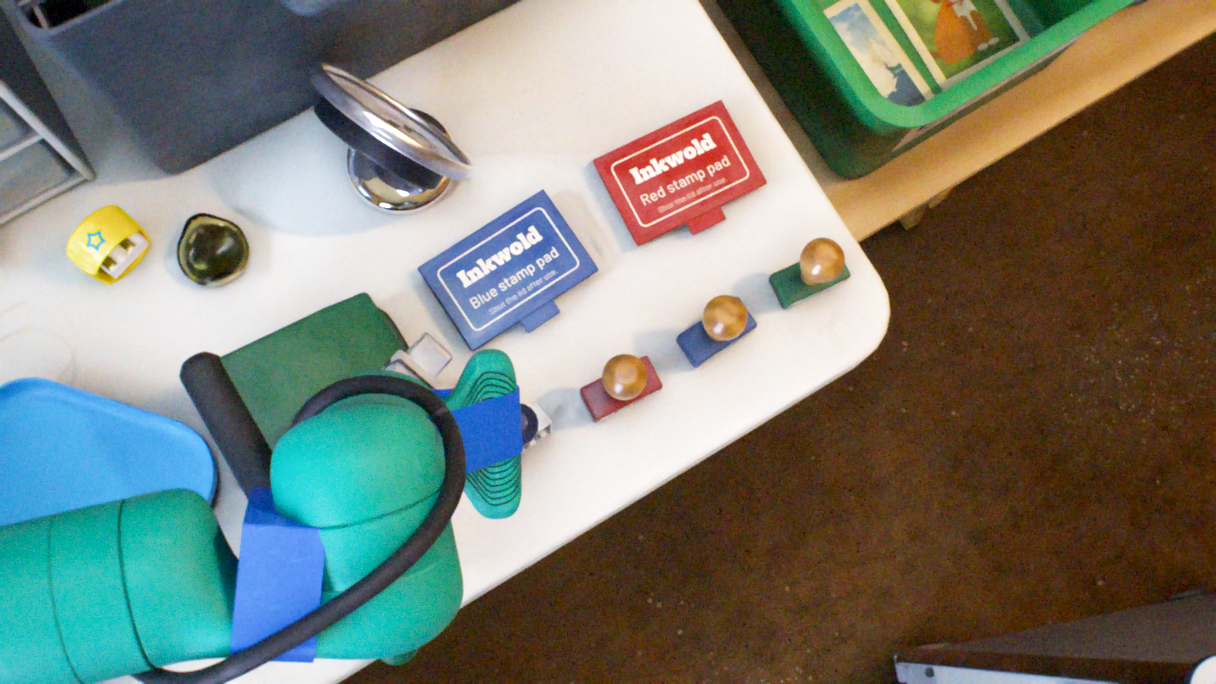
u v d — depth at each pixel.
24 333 0.972
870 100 1.025
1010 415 1.749
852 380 1.750
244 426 0.867
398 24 0.970
